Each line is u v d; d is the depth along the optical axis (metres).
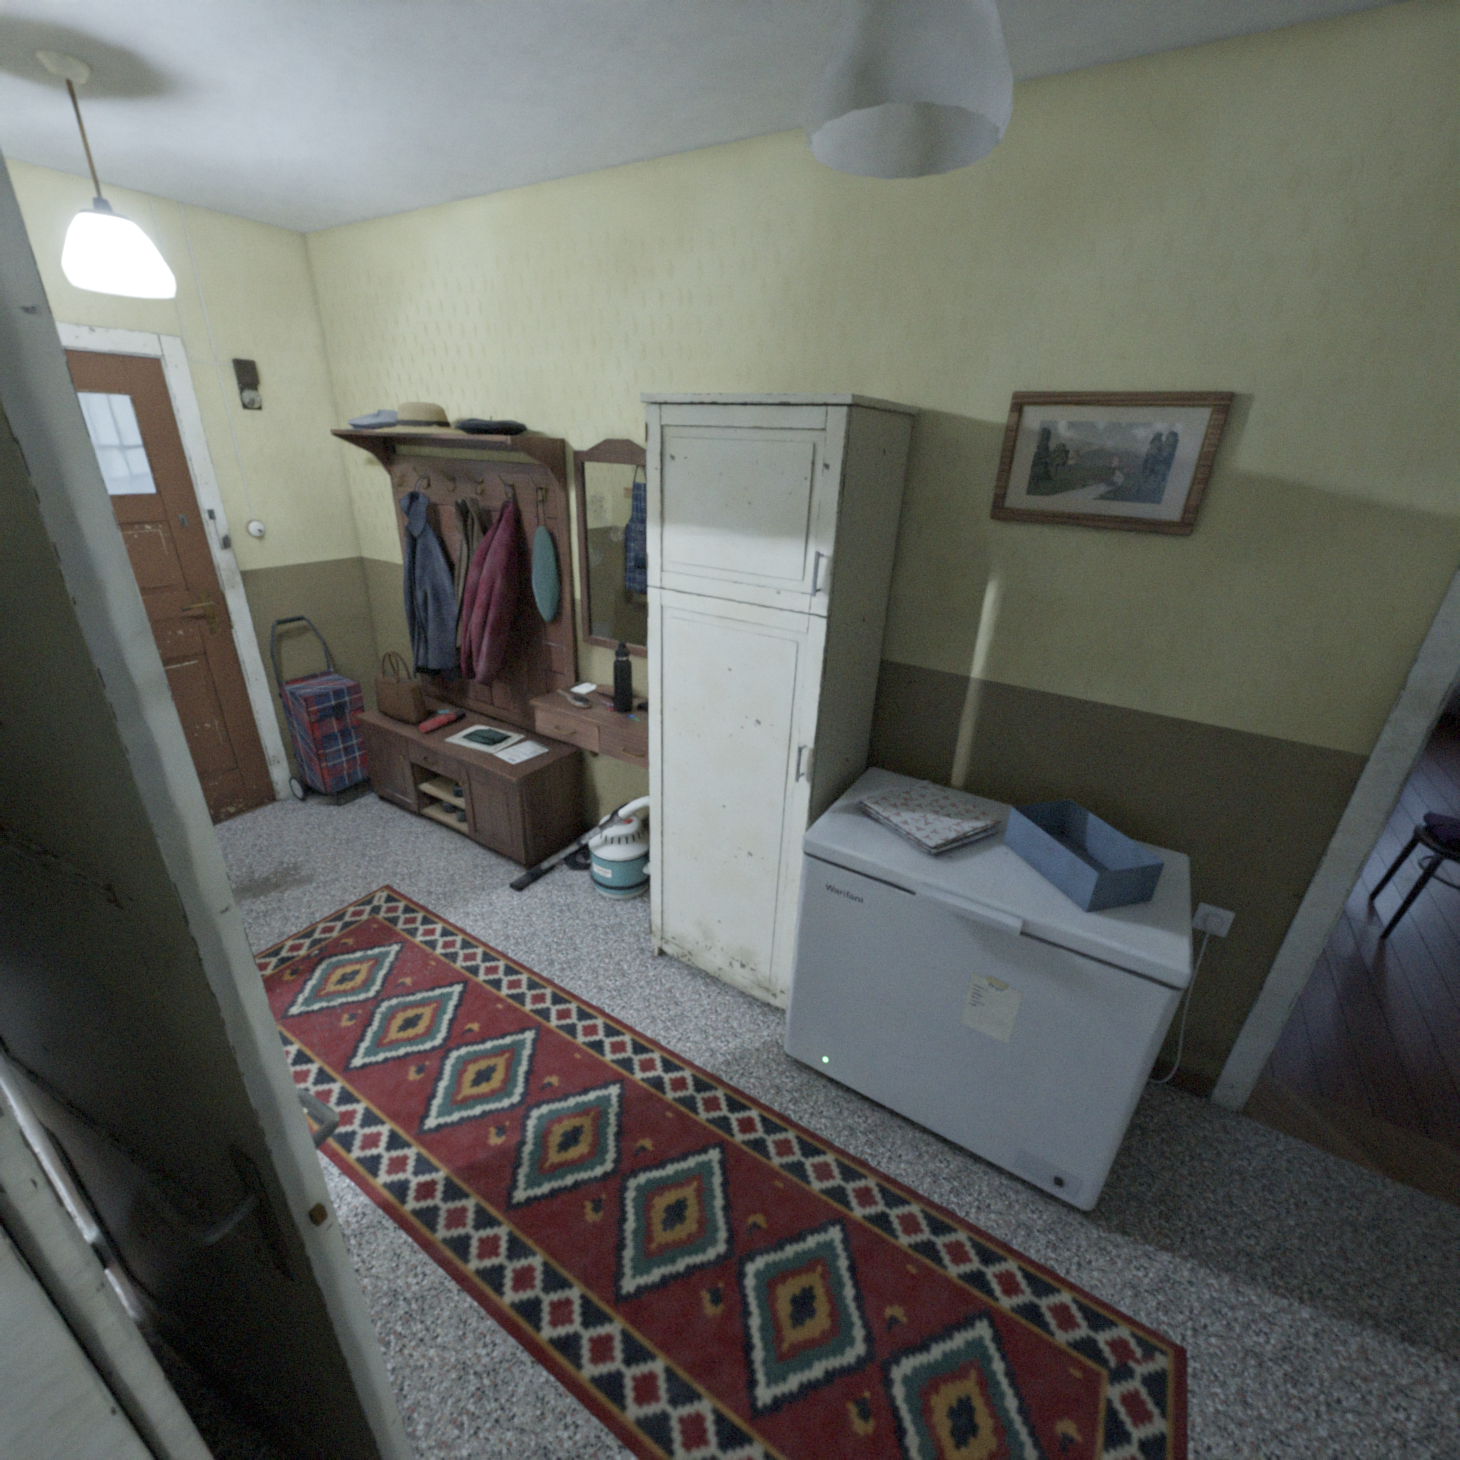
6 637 0.526
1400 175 1.277
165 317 2.647
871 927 1.765
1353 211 1.324
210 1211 0.876
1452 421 1.343
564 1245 1.614
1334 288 1.371
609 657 2.809
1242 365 1.483
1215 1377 1.427
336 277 2.954
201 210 2.660
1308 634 1.571
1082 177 1.525
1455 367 1.318
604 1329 1.464
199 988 0.593
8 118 1.913
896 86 0.658
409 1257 1.582
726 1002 2.340
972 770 2.120
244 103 1.776
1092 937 1.454
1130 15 1.281
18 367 0.401
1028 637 1.904
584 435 2.509
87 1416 0.240
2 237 0.384
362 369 3.058
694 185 1.996
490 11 1.349
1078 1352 1.456
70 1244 0.233
